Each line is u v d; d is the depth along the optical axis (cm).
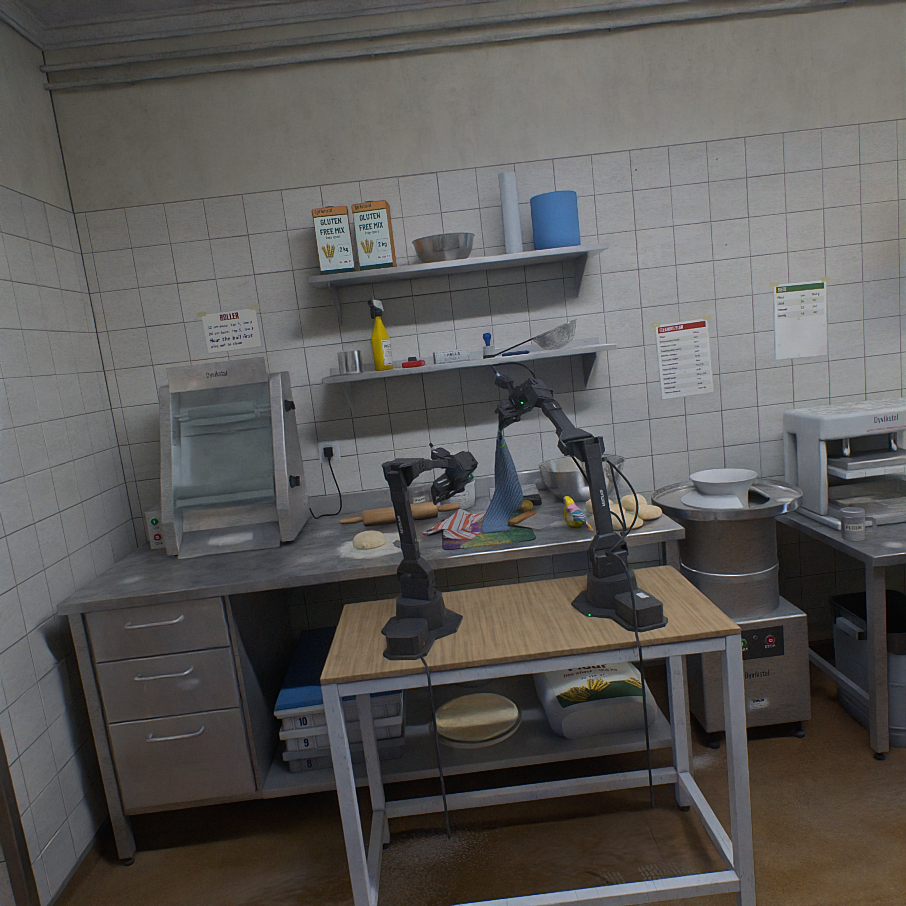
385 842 217.0
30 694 203.1
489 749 229.4
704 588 247.2
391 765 227.0
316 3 253.9
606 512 183.4
